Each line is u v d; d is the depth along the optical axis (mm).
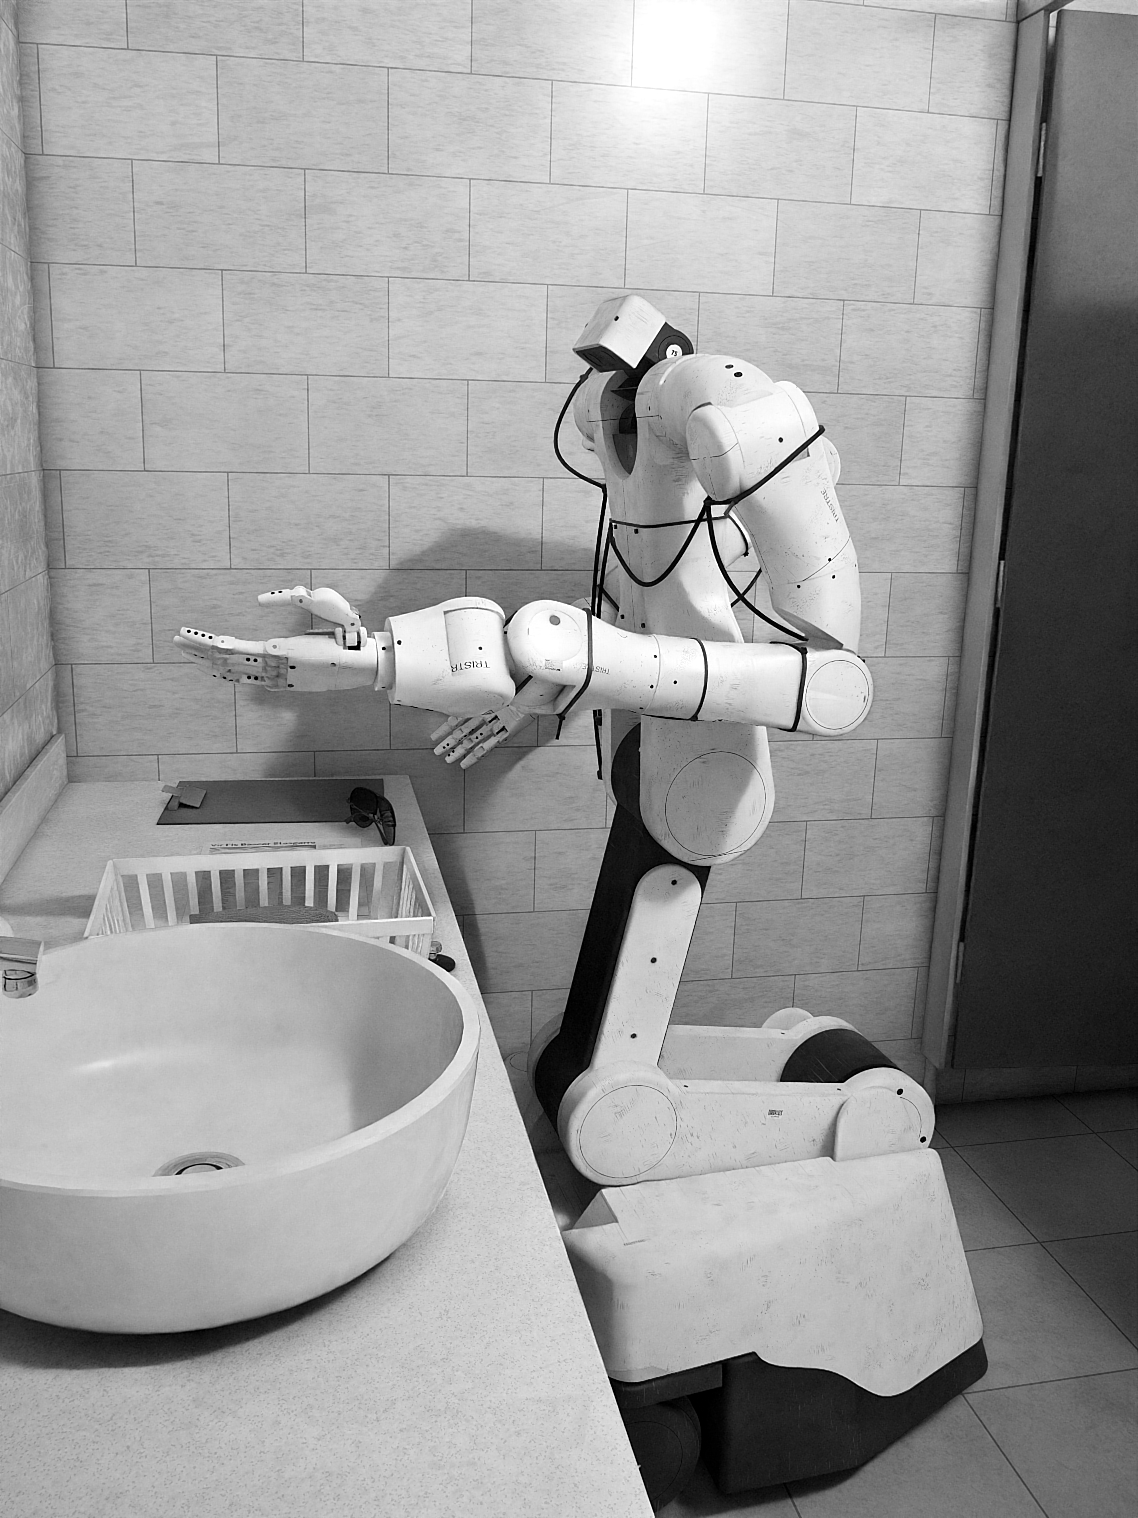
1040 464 2138
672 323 2065
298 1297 759
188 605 2023
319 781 2036
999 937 2339
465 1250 872
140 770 2069
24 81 1805
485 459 2059
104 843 1712
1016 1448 1647
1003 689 2226
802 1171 1597
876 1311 1551
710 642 1276
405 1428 711
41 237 1858
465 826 2198
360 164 1919
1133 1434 1672
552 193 1982
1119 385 2118
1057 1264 2031
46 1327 783
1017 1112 2503
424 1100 791
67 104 1823
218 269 1915
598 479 2102
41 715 1892
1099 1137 2416
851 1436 1533
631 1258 1417
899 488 2206
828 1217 1514
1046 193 2034
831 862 2351
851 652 1295
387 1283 835
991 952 2345
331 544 2043
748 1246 1462
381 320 1978
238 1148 948
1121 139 2024
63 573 1975
